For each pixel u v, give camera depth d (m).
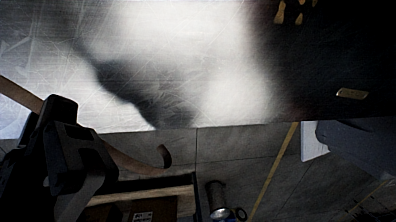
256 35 0.161
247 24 0.154
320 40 0.175
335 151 0.499
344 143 0.401
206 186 1.819
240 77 0.185
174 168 1.590
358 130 0.365
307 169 2.011
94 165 0.067
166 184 1.720
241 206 2.308
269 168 1.861
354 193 2.709
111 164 0.076
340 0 0.155
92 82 0.162
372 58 0.199
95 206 1.425
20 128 0.178
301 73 0.195
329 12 0.160
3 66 0.142
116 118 0.190
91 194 0.066
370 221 3.519
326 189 2.440
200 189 1.882
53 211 0.062
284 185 2.154
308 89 0.211
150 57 0.157
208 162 1.621
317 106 0.231
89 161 0.068
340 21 0.167
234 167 1.740
